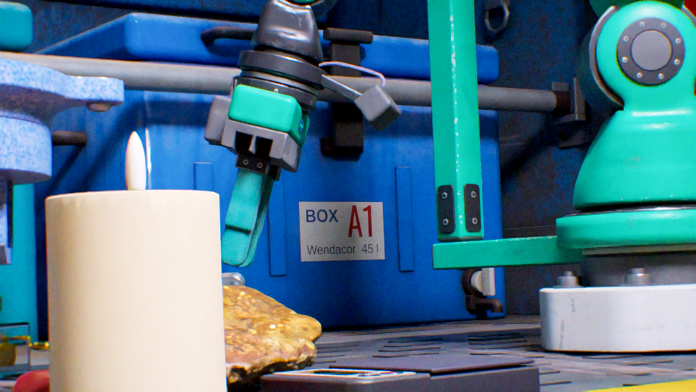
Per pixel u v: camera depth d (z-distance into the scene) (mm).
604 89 996
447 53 1209
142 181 574
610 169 983
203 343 553
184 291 547
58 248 552
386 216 1750
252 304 816
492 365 640
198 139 1595
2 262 709
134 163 573
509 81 2006
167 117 1573
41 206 1765
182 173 1579
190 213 552
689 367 817
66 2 2108
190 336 548
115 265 539
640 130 975
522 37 1983
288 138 991
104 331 538
